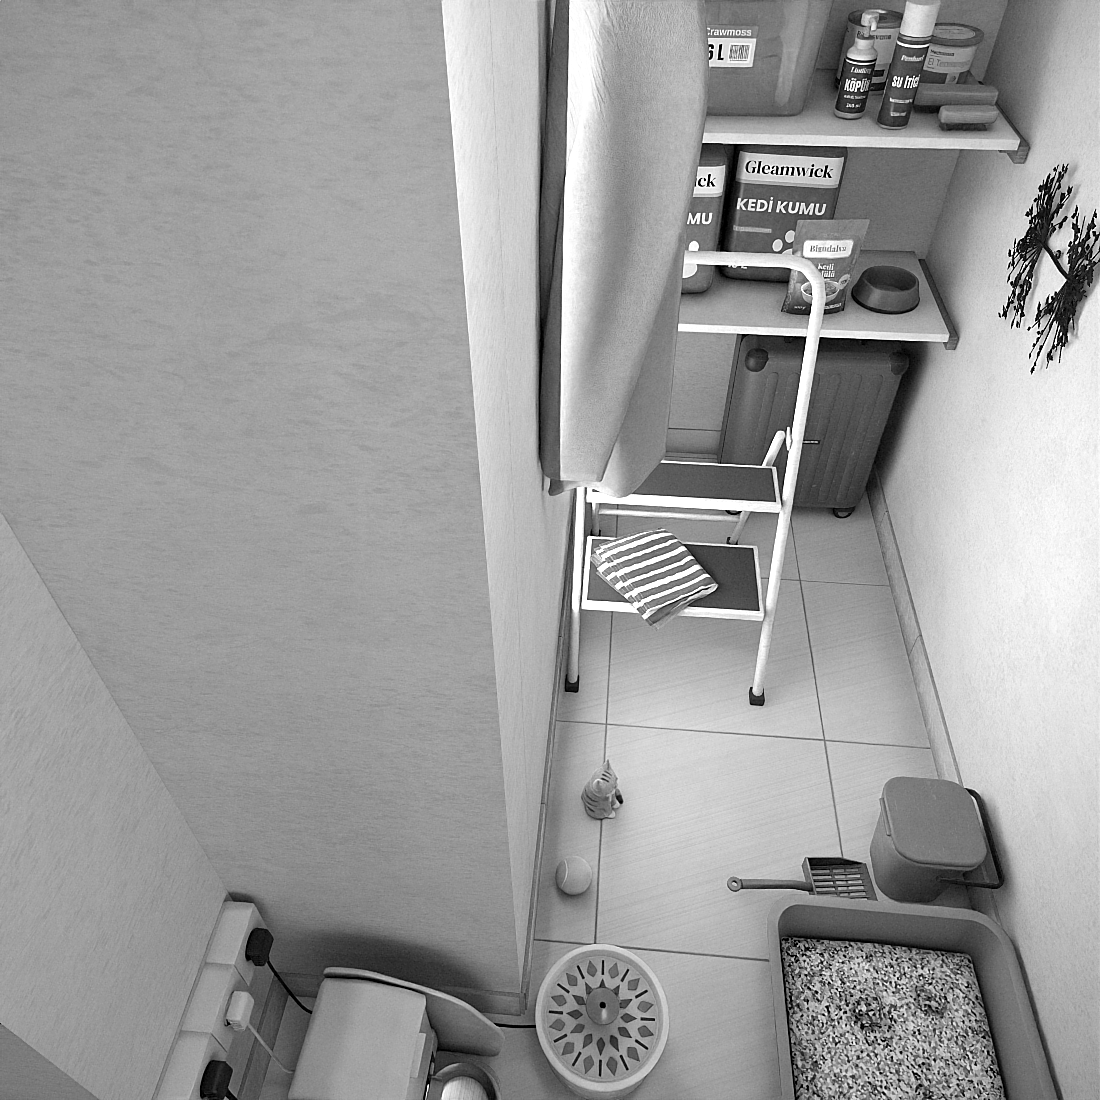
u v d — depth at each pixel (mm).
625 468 1221
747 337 2037
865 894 1615
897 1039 1400
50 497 718
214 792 1042
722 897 1610
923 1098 1331
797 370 1981
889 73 1533
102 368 623
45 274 574
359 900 1223
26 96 497
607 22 839
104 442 671
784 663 1985
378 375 607
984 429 1680
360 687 868
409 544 721
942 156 1910
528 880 1451
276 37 464
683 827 1706
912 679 1955
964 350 1801
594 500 1709
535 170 922
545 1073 1411
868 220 1730
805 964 1479
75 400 645
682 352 2298
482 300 627
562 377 1050
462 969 1371
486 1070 1404
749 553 1909
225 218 536
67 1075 883
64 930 861
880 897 1611
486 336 655
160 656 859
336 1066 1155
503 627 877
